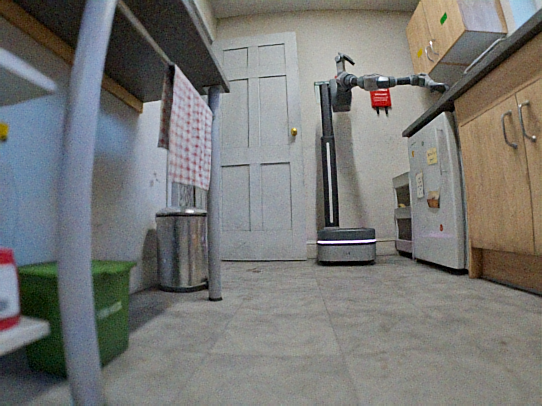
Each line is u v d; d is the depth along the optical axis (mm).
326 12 2524
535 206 753
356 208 2335
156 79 1044
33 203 659
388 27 2444
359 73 2433
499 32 1354
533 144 748
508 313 665
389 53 2420
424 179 1591
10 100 361
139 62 908
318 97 2446
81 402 326
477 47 1530
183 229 1225
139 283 1207
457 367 448
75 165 363
